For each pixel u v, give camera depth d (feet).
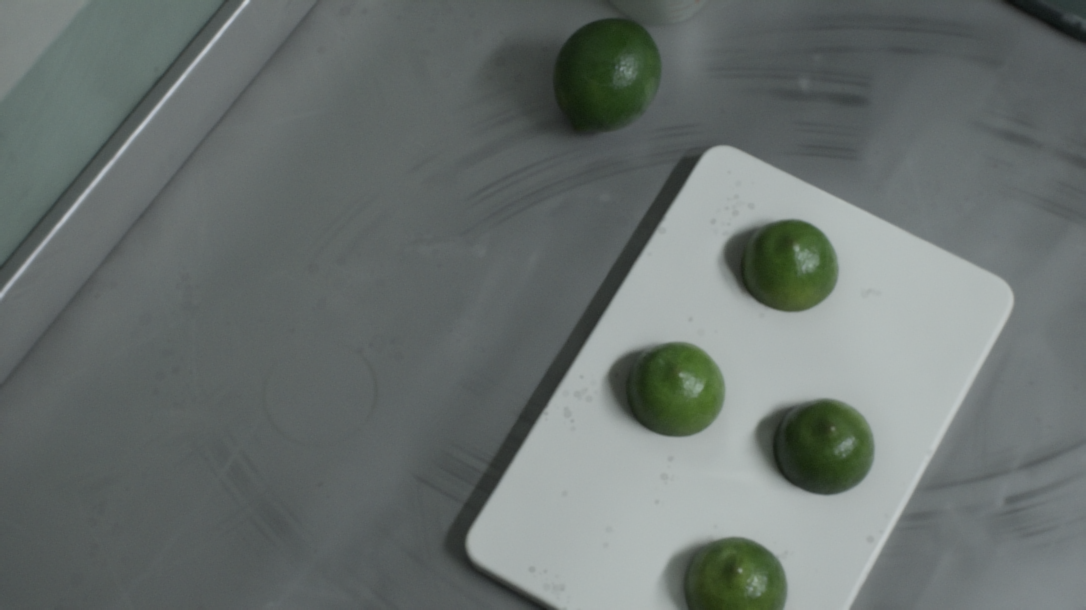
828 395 3.827
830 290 3.892
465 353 3.931
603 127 4.002
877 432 3.797
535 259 4.000
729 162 4.013
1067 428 3.837
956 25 4.164
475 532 3.750
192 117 4.025
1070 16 4.105
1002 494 3.793
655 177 4.058
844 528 3.731
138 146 3.899
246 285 3.999
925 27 4.164
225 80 4.061
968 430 3.842
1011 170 4.039
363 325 3.959
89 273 3.999
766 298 3.878
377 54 4.181
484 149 4.093
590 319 3.949
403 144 4.103
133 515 3.831
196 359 3.944
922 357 3.849
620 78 3.937
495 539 3.744
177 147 4.037
